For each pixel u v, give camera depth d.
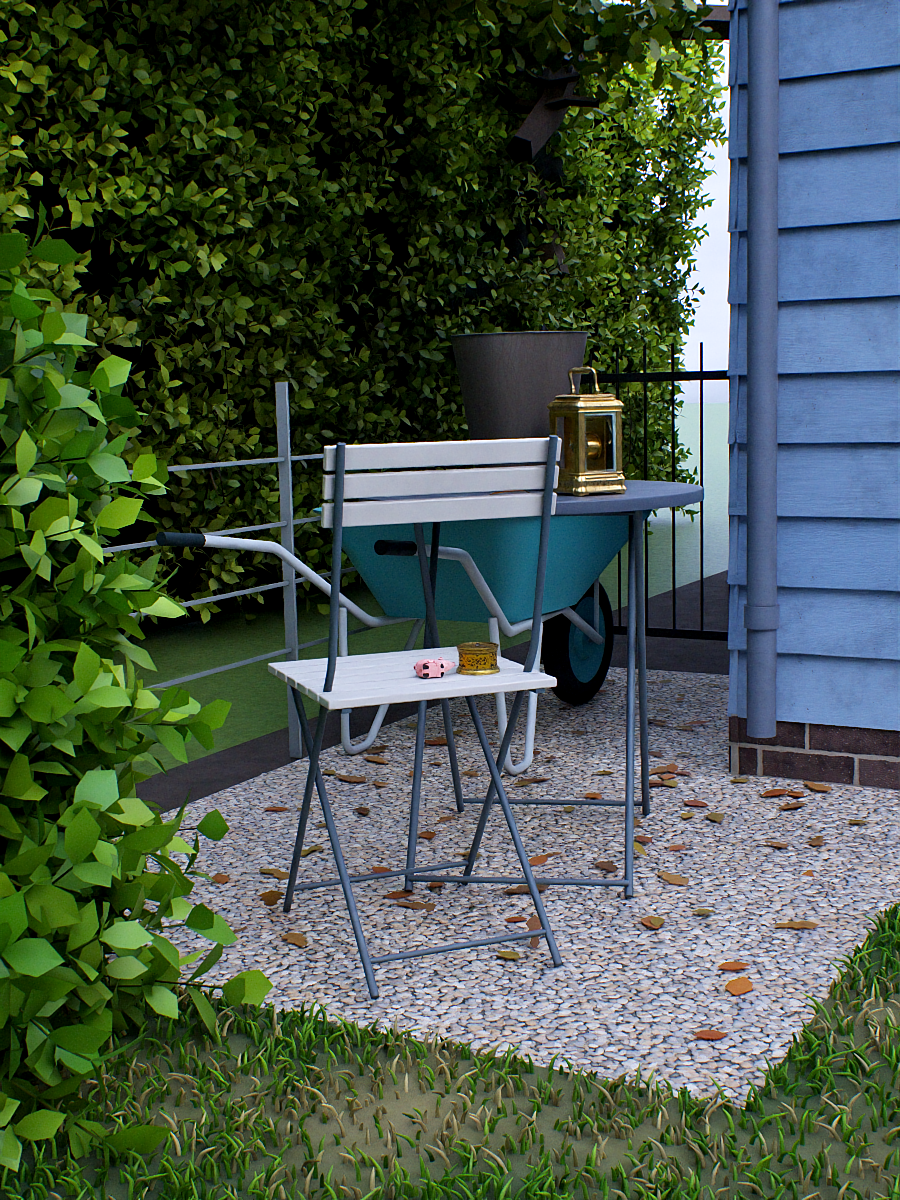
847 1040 2.105
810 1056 2.015
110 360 1.988
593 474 2.687
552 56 7.913
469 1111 1.923
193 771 3.751
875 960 2.394
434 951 2.338
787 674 3.475
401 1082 2.009
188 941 2.550
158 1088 1.990
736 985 2.290
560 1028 2.166
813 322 3.346
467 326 7.343
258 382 6.267
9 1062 1.856
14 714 1.883
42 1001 1.792
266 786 3.556
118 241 5.313
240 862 2.975
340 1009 2.252
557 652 4.224
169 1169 1.765
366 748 3.876
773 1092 1.937
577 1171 1.739
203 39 6.147
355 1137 1.863
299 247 6.220
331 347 6.618
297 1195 1.731
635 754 3.780
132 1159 1.810
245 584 5.949
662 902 2.686
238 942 2.540
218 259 5.400
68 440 2.092
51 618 2.172
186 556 5.711
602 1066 2.041
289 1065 2.053
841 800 3.317
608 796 3.396
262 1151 1.819
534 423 2.838
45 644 1.855
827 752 3.450
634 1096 1.953
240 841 3.119
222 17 5.856
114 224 5.345
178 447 5.360
